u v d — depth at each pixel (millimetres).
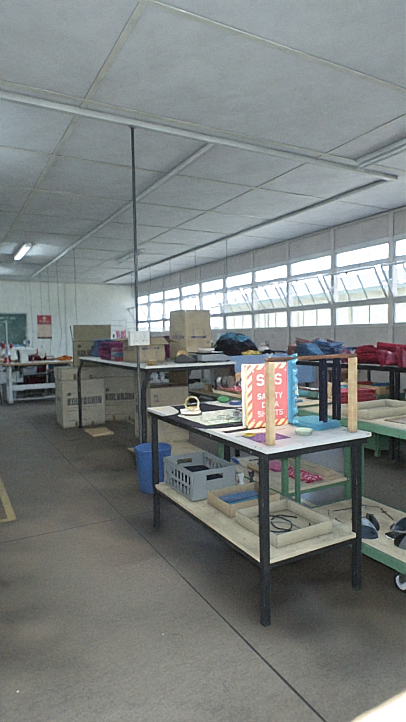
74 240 8637
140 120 3862
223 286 11064
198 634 1905
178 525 2997
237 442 2048
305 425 2264
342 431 2173
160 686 1627
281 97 3526
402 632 1895
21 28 2686
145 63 3054
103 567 2471
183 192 5839
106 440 5473
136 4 2508
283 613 2037
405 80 3318
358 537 2189
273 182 5514
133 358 4637
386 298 6978
